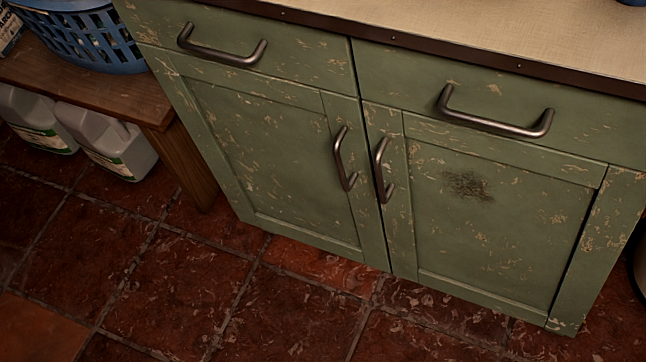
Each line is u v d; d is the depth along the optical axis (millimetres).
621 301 1381
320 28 748
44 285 1637
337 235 1351
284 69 887
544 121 717
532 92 714
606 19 655
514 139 805
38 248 1696
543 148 792
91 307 1584
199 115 1126
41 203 1768
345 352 1425
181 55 975
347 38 778
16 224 1747
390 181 1032
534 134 711
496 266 1150
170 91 1094
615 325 1359
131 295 1582
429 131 865
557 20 665
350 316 1464
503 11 683
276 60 877
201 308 1534
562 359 1343
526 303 1232
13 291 1646
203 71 988
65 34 1229
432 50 698
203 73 993
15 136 1907
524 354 1360
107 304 1583
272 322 1487
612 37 643
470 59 684
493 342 1383
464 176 939
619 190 797
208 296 1547
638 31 641
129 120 1287
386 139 922
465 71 732
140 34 974
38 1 1126
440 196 1020
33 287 1640
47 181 1806
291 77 897
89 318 1570
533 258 1064
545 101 717
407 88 805
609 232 886
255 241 1600
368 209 1157
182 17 886
